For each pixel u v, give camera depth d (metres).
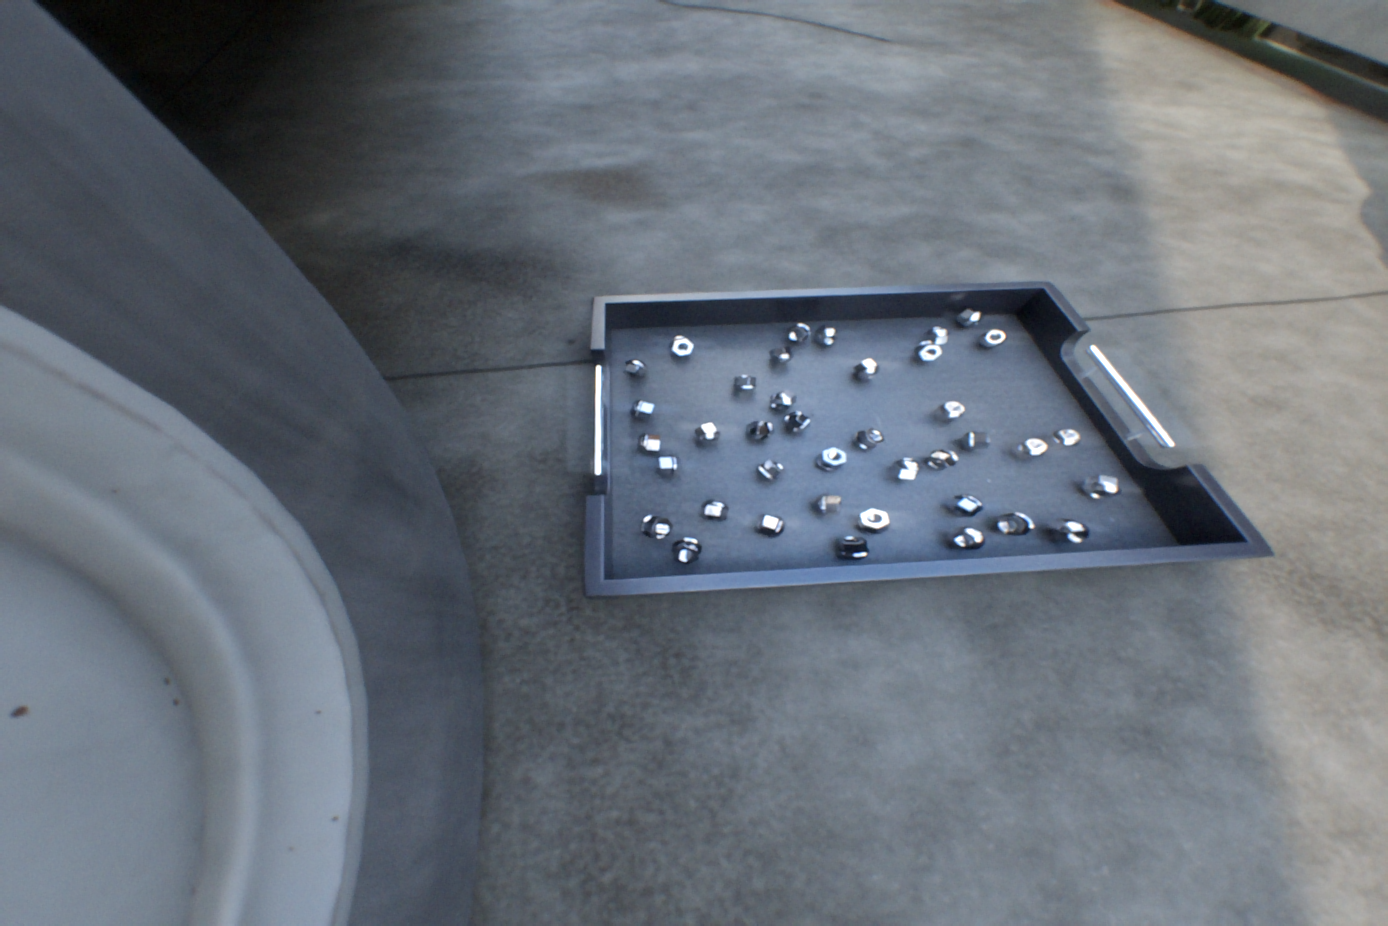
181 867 0.129
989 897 0.261
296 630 0.184
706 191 0.675
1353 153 0.753
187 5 1.132
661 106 0.833
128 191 0.126
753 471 0.401
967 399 0.447
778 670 0.325
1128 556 0.316
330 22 1.070
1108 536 0.370
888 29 1.071
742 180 0.693
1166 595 0.356
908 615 0.346
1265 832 0.278
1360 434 0.441
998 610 0.349
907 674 0.324
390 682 0.214
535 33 1.039
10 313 0.107
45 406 0.119
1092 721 0.309
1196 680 0.323
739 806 0.283
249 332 0.157
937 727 0.307
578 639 0.335
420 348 0.495
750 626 0.341
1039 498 0.389
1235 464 0.422
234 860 0.166
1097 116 0.823
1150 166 0.725
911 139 0.769
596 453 0.362
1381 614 0.349
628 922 0.255
